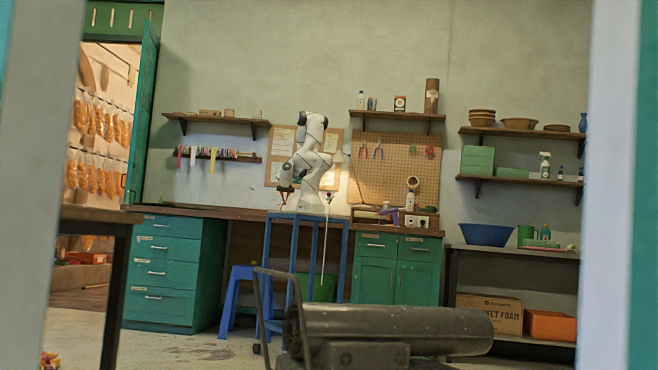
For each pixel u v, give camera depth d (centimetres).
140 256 420.5
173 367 317.1
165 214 421.8
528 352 446.9
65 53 113.6
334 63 486.9
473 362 406.3
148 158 495.9
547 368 408.6
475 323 256.4
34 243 108.3
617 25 95.3
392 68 481.2
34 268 108.9
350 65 485.3
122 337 388.1
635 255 83.4
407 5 485.3
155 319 414.6
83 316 459.0
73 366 301.5
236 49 497.4
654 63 85.8
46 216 111.3
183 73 500.3
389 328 234.9
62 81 113.2
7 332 102.6
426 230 395.8
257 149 486.5
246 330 457.5
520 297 451.9
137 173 470.4
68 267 612.4
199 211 414.2
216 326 464.4
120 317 172.1
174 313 414.2
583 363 99.5
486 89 471.2
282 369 230.8
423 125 473.6
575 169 457.3
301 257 471.1
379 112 458.1
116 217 160.7
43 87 107.5
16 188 102.1
